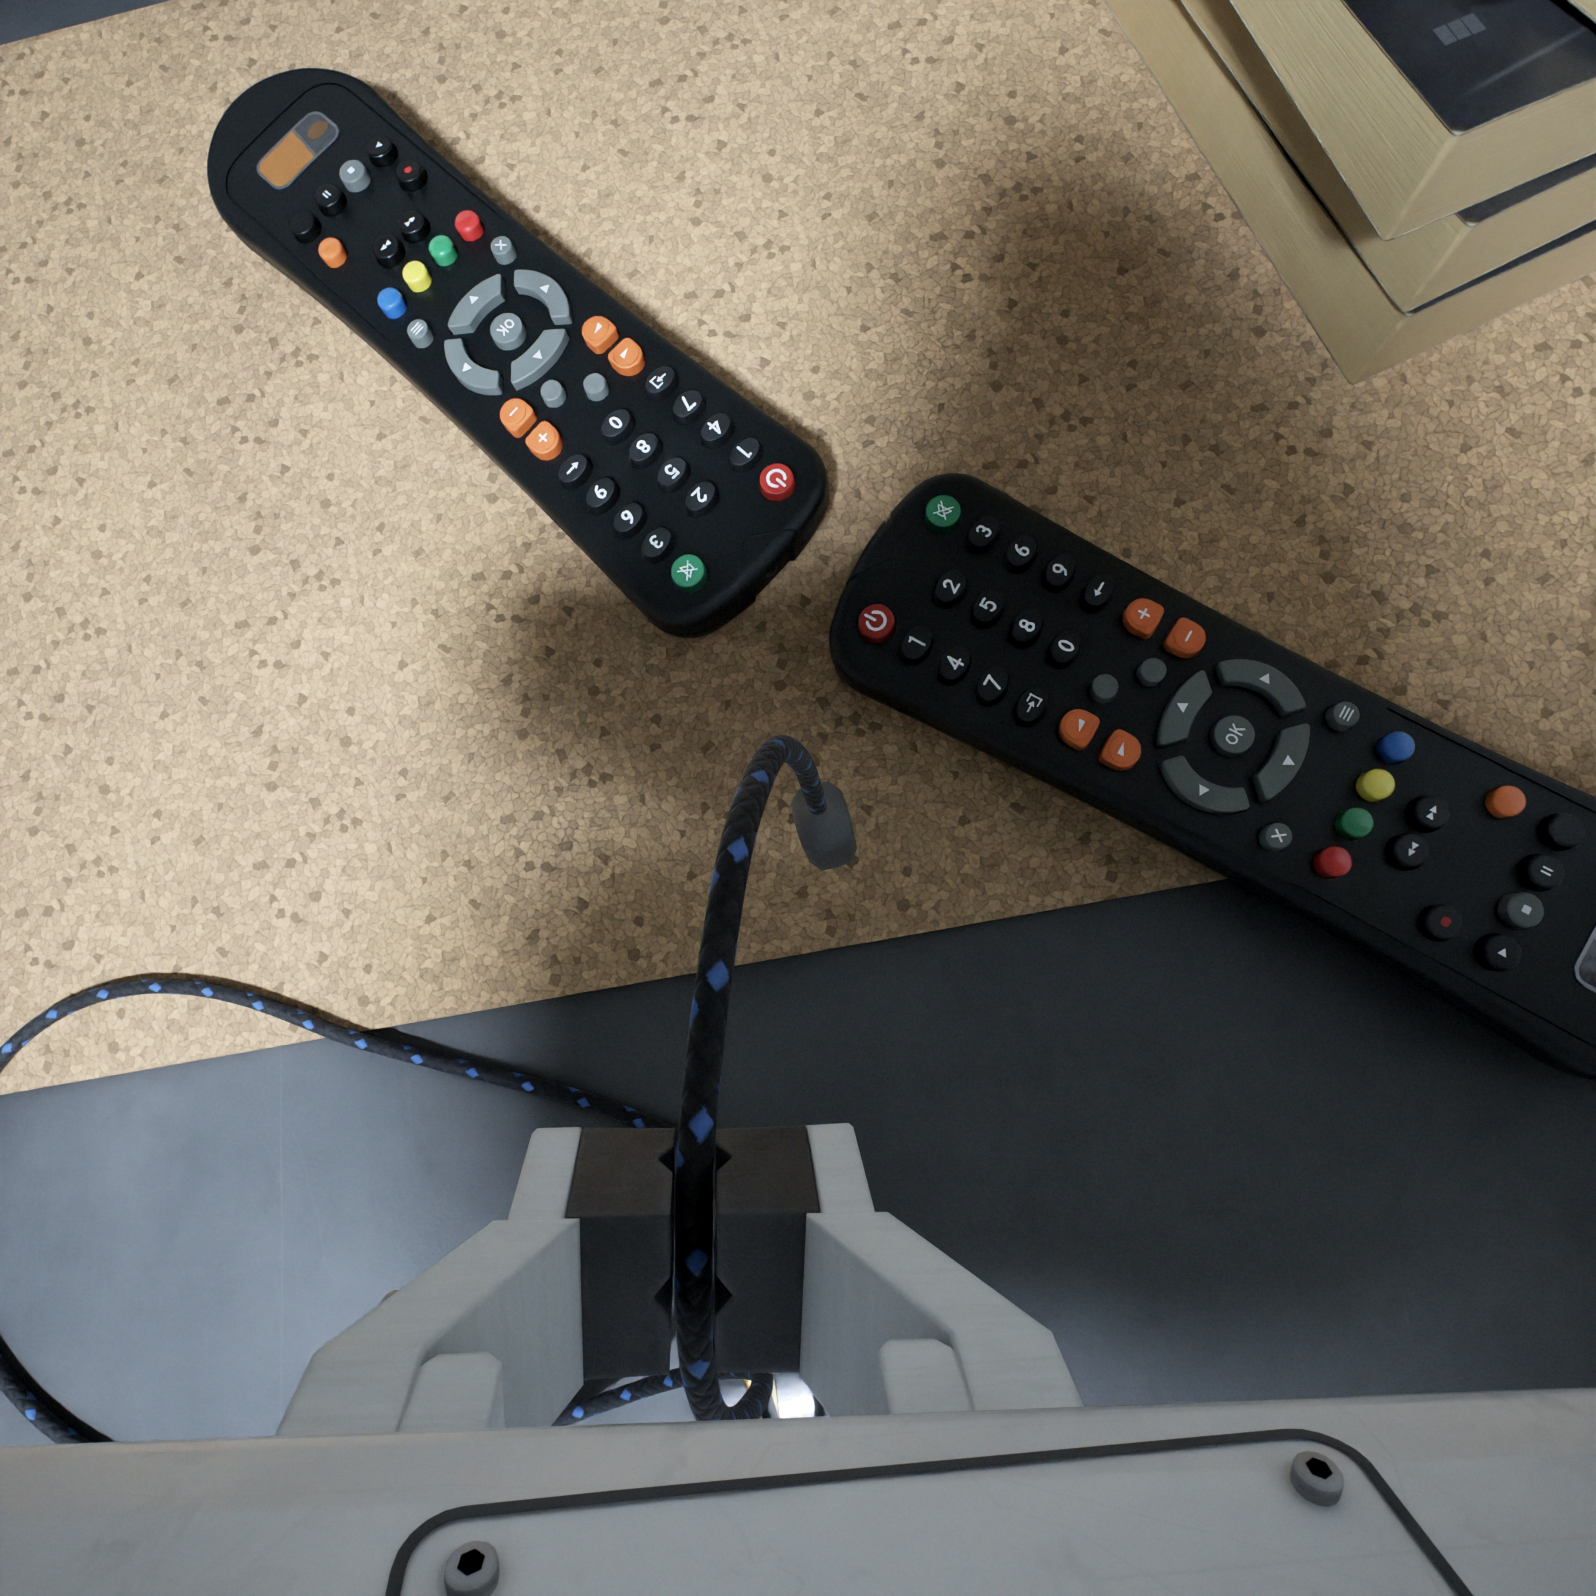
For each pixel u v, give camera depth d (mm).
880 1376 77
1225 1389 223
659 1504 56
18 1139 264
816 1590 52
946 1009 244
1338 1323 223
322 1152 255
